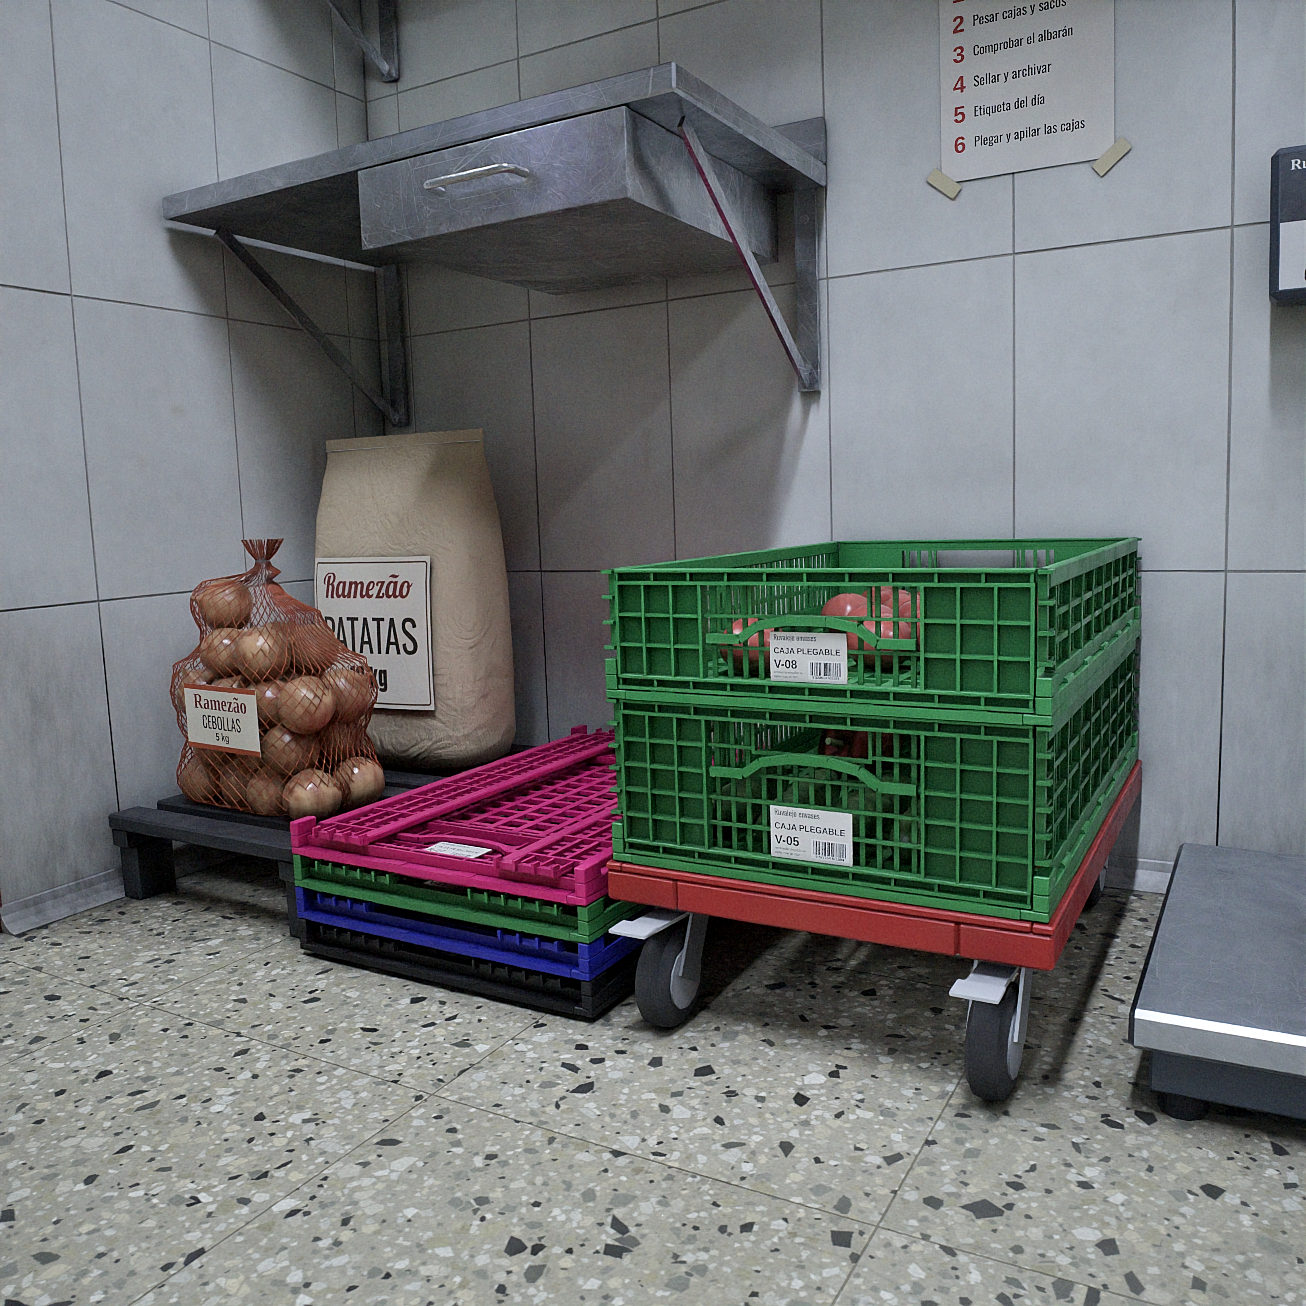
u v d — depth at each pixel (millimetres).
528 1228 772
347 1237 767
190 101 1567
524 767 1521
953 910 901
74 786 1453
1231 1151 827
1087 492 1382
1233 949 968
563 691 1817
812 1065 986
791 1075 970
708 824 1006
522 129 1222
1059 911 889
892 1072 968
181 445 1579
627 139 1157
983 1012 889
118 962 1266
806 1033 1047
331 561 1650
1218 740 1343
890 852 1027
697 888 1010
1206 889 1117
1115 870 1415
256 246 1681
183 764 1600
